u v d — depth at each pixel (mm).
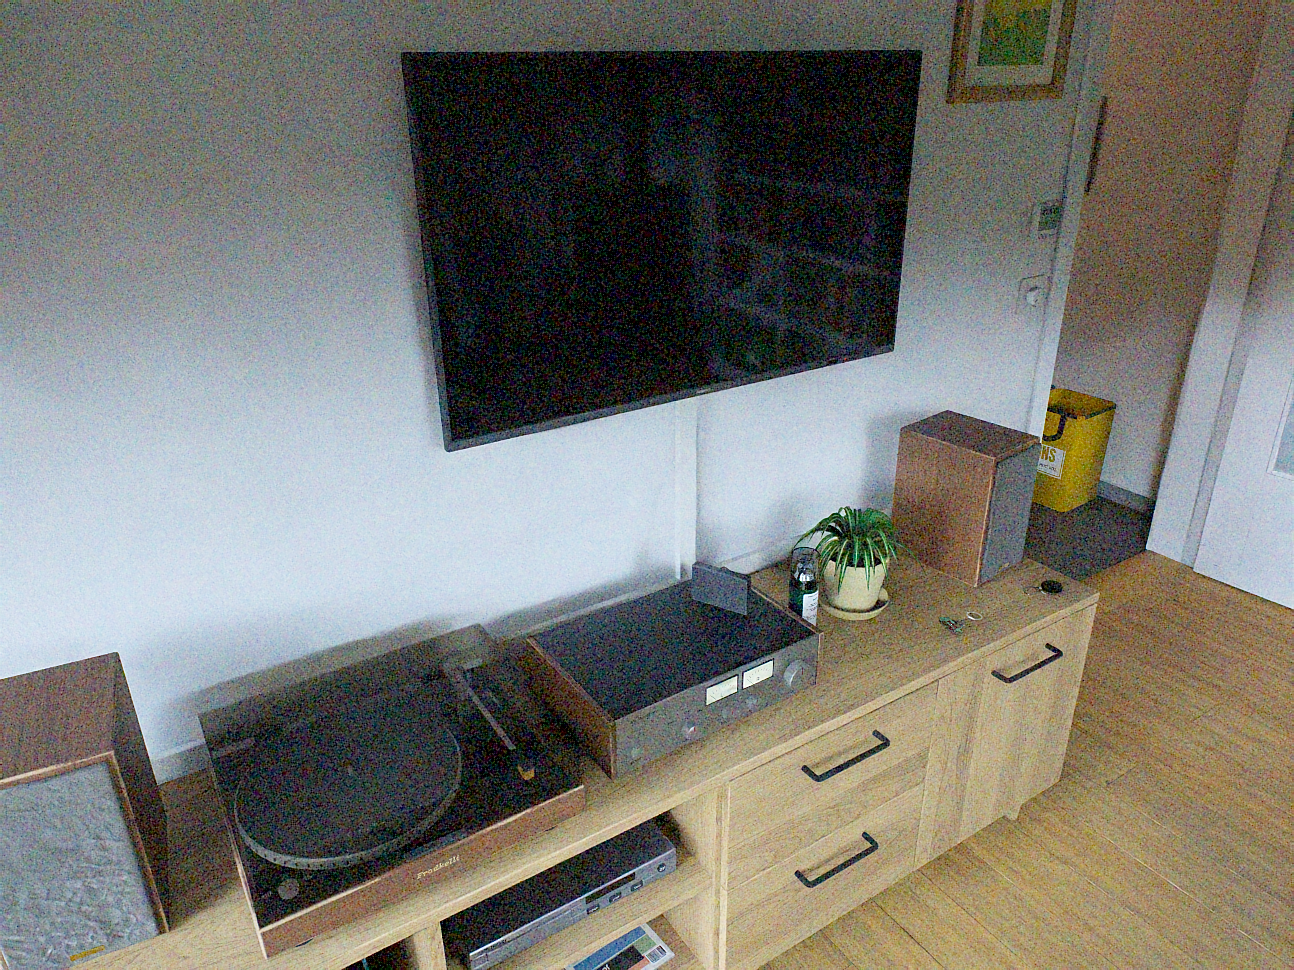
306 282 1289
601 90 1363
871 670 1633
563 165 1370
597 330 1497
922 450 1890
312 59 1200
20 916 1046
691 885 1503
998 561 1891
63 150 1091
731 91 1484
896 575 1936
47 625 1255
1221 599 2991
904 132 1713
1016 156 1994
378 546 1483
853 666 1645
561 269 1426
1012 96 1894
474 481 1539
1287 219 2660
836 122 1619
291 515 1389
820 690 1583
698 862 1546
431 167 1267
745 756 1434
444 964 1245
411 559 1524
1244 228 2788
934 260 1964
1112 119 3335
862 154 1676
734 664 1460
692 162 1488
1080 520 3521
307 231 1267
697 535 1857
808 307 1729
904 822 1749
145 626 1327
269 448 1338
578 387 1514
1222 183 3075
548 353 1462
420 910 1179
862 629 1752
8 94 1046
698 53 1430
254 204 1220
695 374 1637
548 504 1635
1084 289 3577
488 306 1381
